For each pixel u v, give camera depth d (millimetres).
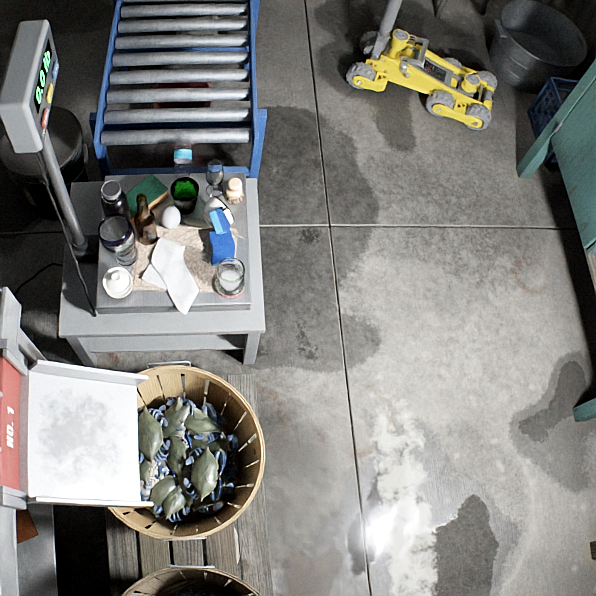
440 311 2444
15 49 1071
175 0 2212
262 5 2954
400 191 2633
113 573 1616
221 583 1601
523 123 2930
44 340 2121
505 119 2917
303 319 2332
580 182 2289
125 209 1655
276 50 2839
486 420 2299
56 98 2533
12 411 1154
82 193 1937
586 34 2956
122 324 1795
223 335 2115
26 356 1435
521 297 2535
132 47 2079
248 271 1822
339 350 2309
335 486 2110
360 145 2693
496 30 2931
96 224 1904
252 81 2041
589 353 2491
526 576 2082
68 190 2167
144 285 1743
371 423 2222
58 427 1252
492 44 3008
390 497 2126
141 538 1674
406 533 2084
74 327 1763
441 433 2250
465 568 2064
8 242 2237
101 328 1778
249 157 2571
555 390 2397
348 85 2822
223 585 1624
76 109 2527
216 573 1423
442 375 2341
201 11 2184
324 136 2679
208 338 2101
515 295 2534
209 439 1658
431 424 2258
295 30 2914
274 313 2322
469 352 2397
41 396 1250
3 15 2684
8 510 1094
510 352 2428
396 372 2314
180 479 1600
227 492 1643
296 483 2089
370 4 3088
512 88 3014
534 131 2907
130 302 1721
